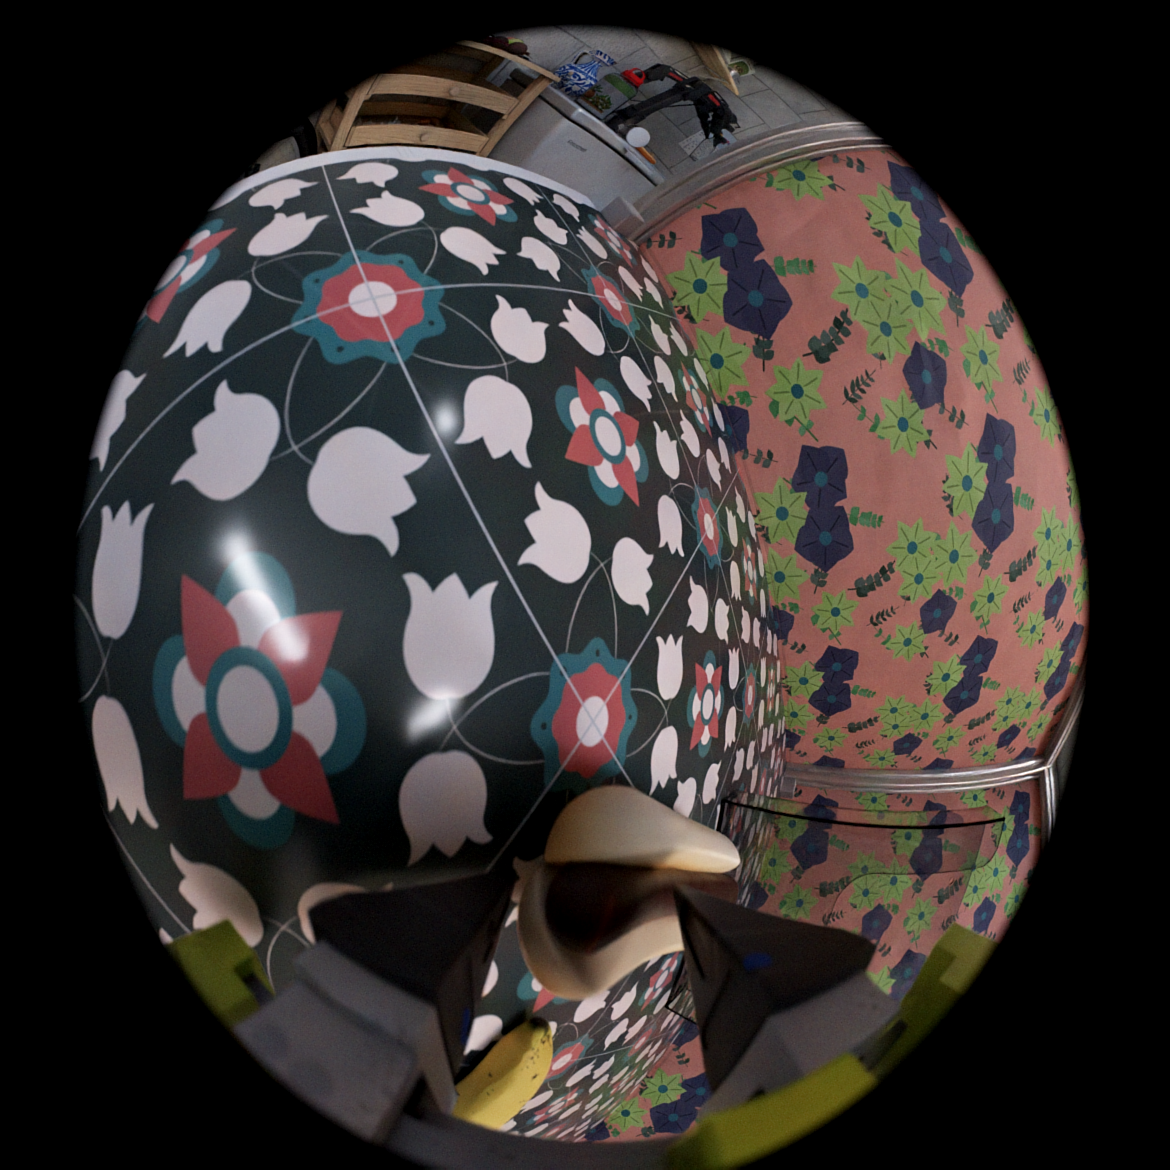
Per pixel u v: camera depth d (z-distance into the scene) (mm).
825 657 334
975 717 158
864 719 323
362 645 62
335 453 56
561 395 112
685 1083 122
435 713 74
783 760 446
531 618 98
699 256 181
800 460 245
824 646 328
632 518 140
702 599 189
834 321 144
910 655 235
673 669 158
